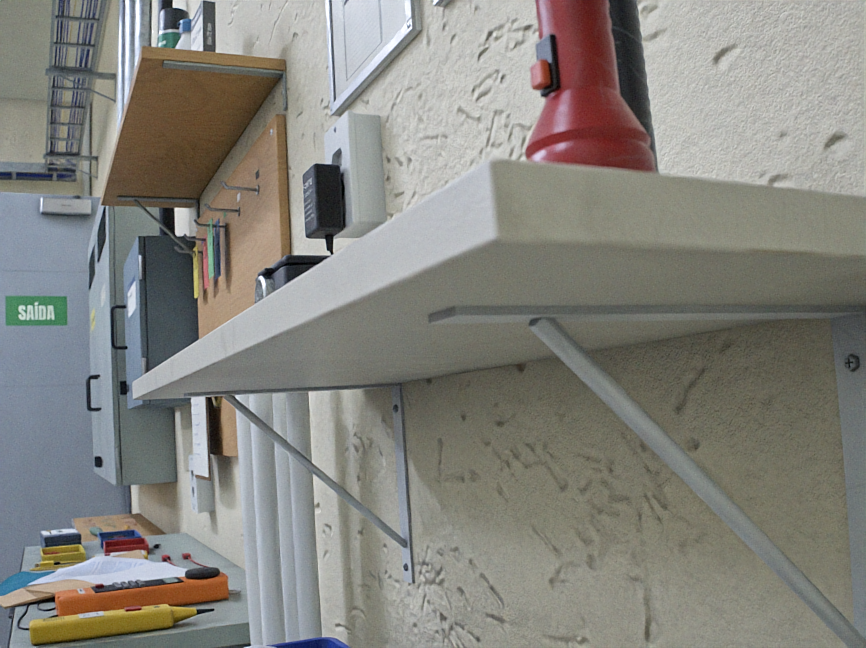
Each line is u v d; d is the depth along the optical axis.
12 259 3.240
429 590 0.771
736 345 0.427
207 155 1.510
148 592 1.150
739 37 0.416
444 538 0.741
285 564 0.983
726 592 0.433
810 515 0.383
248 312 0.361
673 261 0.206
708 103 0.439
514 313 0.274
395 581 0.844
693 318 0.326
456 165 0.706
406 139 0.798
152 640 1.006
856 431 0.357
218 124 1.358
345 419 0.968
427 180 0.758
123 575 1.389
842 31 0.358
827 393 0.375
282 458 0.996
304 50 1.091
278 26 1.207
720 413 0.438
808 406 0.385
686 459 0.306
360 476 0.928
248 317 0.361
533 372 0.605
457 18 0.698
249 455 0.979
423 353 0.454
